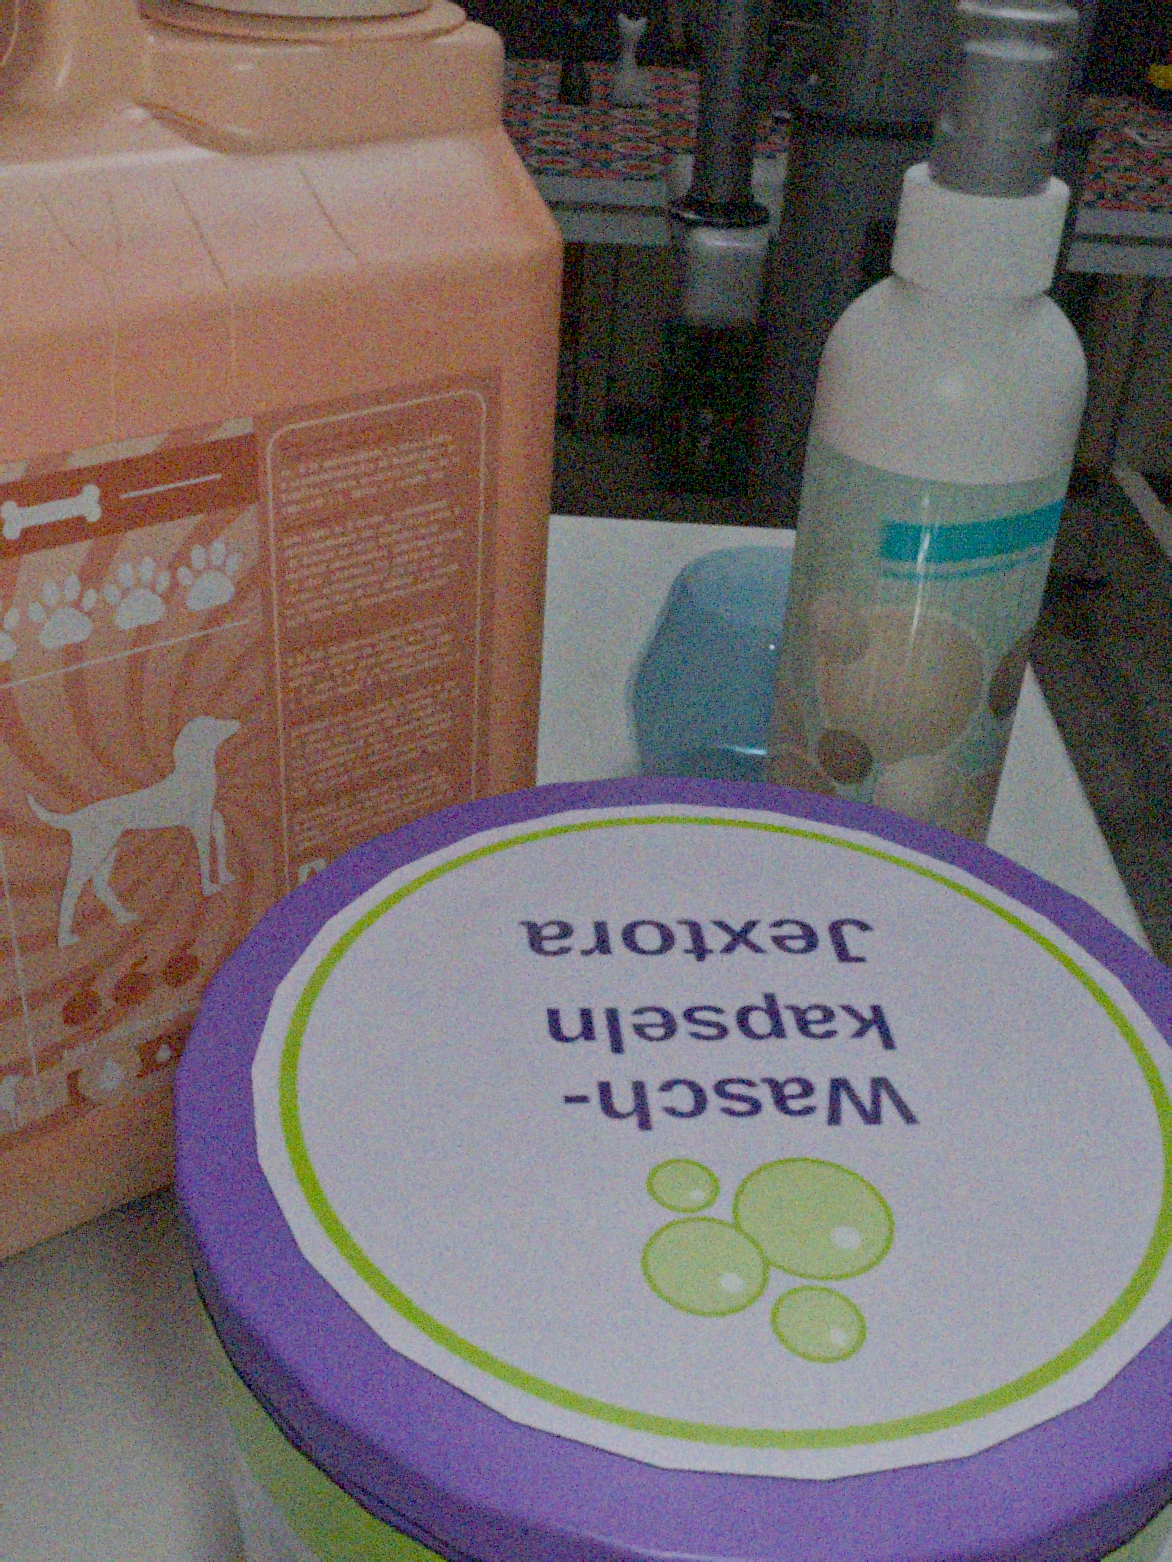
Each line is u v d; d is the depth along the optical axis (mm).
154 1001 301
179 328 245
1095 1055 217
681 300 1453
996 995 226
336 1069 206
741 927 235
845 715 342
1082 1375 174
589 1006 219
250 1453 192
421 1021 215
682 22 1905
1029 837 460
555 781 470
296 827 303
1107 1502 163
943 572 320
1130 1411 171
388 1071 207
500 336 282
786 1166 197
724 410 3111
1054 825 465
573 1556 158
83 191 245
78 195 244
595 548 601
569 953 228
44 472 242
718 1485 161
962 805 352
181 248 248
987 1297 182
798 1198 193
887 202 1296
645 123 2197
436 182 275
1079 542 3115
